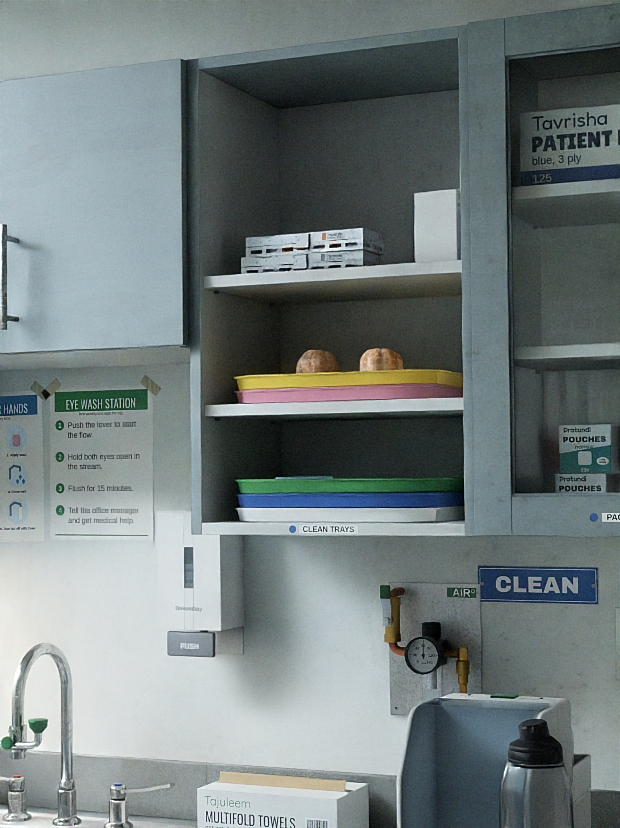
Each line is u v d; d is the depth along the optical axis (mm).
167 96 2499
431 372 2378
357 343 2704
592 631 2551
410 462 2660
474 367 2288
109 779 2868
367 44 2389
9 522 2989
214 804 2612
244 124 2649
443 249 2436
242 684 2791
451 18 2676
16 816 2804
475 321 2289
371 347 2693
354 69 2510
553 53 2260
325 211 2734
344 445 2707
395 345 2677
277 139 2769
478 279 2289
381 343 2687
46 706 2946
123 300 2519
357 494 2392
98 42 2946
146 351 2571
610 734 2534
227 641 2799
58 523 2947
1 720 2984
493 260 2281
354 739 2705
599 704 2543
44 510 2961
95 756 2881
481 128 2295
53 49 2984
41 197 2585
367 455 2690
